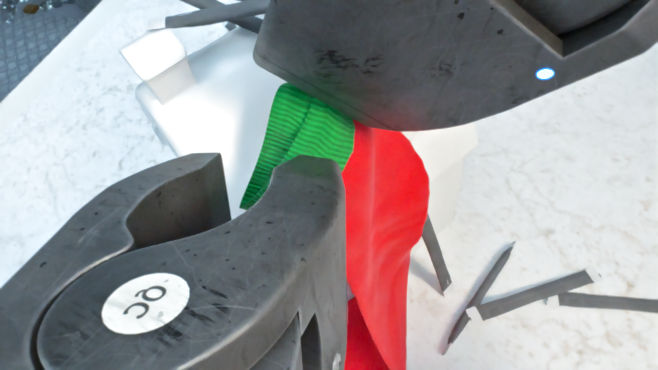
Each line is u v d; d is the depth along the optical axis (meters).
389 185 0.271
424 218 0.299
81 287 0.103
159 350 0.087
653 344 0.321
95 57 0.595
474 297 0.346
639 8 0.107
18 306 0.099
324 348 0.137
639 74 0.458
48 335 0.091
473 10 0.113
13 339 0.091
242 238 0.118
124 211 0.131
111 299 0.099
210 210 0.176
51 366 0.085
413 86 0.144
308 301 0.117
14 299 0.101
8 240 0.448
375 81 0.147
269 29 0.137
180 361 0.085
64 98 0.557
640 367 0.314
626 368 0.315
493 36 0.119
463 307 0.353
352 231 0.218
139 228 0.137
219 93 0.229
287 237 0.118
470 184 0.413
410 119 0.164
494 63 0.128
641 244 0.362
